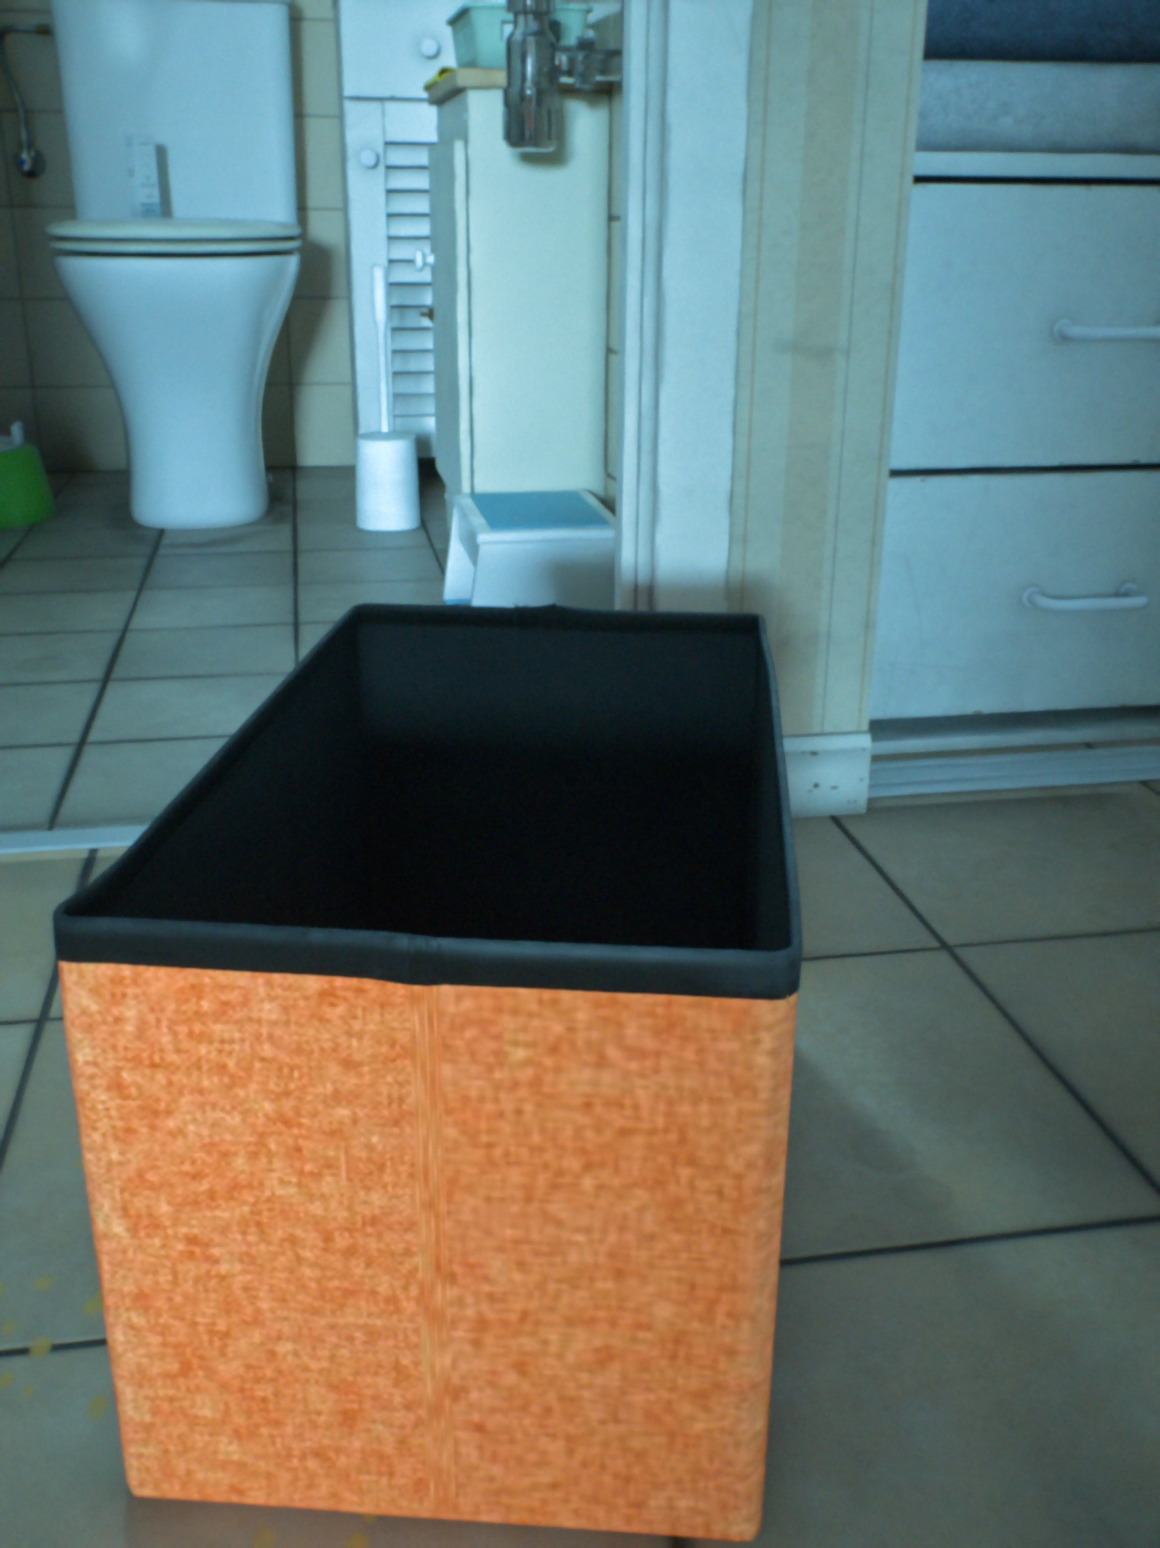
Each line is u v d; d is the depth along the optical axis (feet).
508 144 5.373
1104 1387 2.151
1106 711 4.878
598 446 6.276
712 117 3.439
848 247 3.637
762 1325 1.785
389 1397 1.862
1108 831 4.051
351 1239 1.783
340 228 8.923
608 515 5.726
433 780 3.086
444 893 3.176
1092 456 4.417
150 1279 1.831
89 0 7.754
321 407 9.267
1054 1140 2.716
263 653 5.557
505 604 5.486
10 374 8.884
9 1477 1.985
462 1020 1.658
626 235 3.549
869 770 4.113
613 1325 1.792
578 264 6.003
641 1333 1.793
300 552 7.131
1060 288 4.221
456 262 5.926
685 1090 1.667
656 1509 1.891
